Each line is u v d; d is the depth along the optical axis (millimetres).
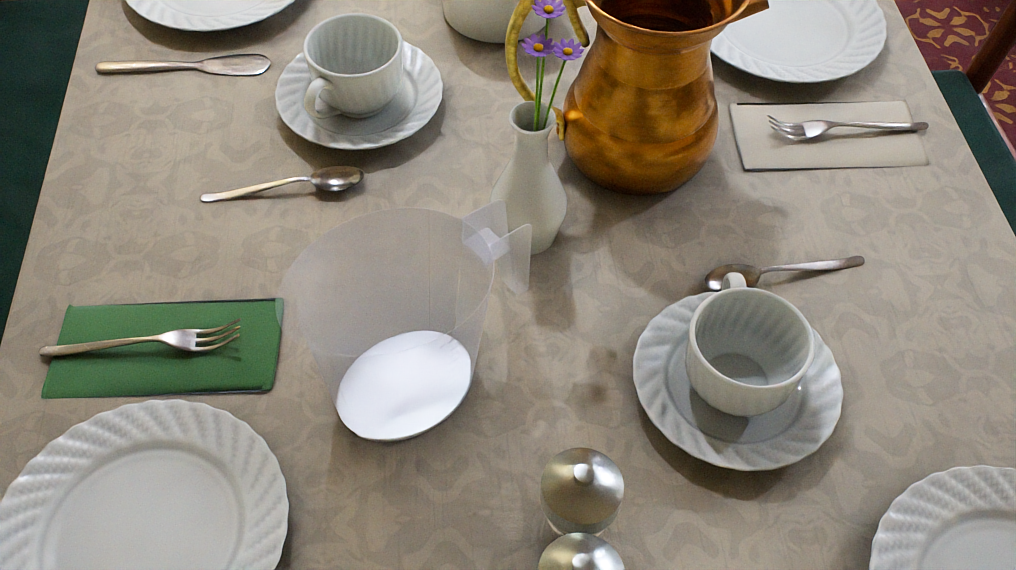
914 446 690
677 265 783
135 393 705
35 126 1252
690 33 681
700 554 640
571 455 586
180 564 624
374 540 643
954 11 2173
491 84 907
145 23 950
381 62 883
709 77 771
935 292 771
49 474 650
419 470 673
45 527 634
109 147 851
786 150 858
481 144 860
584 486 568
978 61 1332
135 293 759
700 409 696
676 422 681
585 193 828
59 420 692
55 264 774
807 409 690
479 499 661
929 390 718
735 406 658
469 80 909
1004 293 771
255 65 913
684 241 798
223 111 880
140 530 637
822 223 812
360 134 852
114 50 926
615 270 779
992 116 1340
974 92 1322
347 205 816
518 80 773
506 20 915
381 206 816
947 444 691
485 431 692
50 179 828
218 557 627
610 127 775
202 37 939
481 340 737
